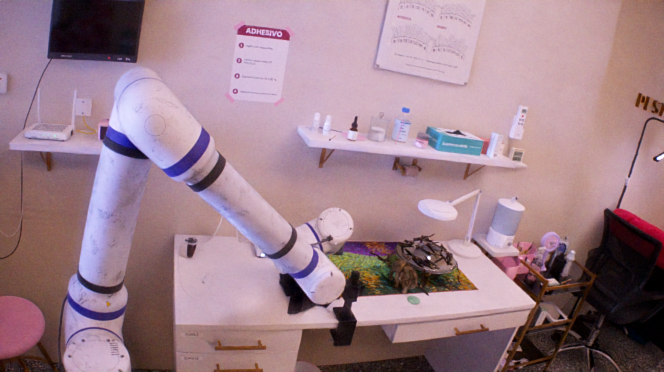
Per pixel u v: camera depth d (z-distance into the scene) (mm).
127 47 1329
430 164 1938
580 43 1938
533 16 1801
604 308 2149
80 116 1417
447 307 1590
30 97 1324
